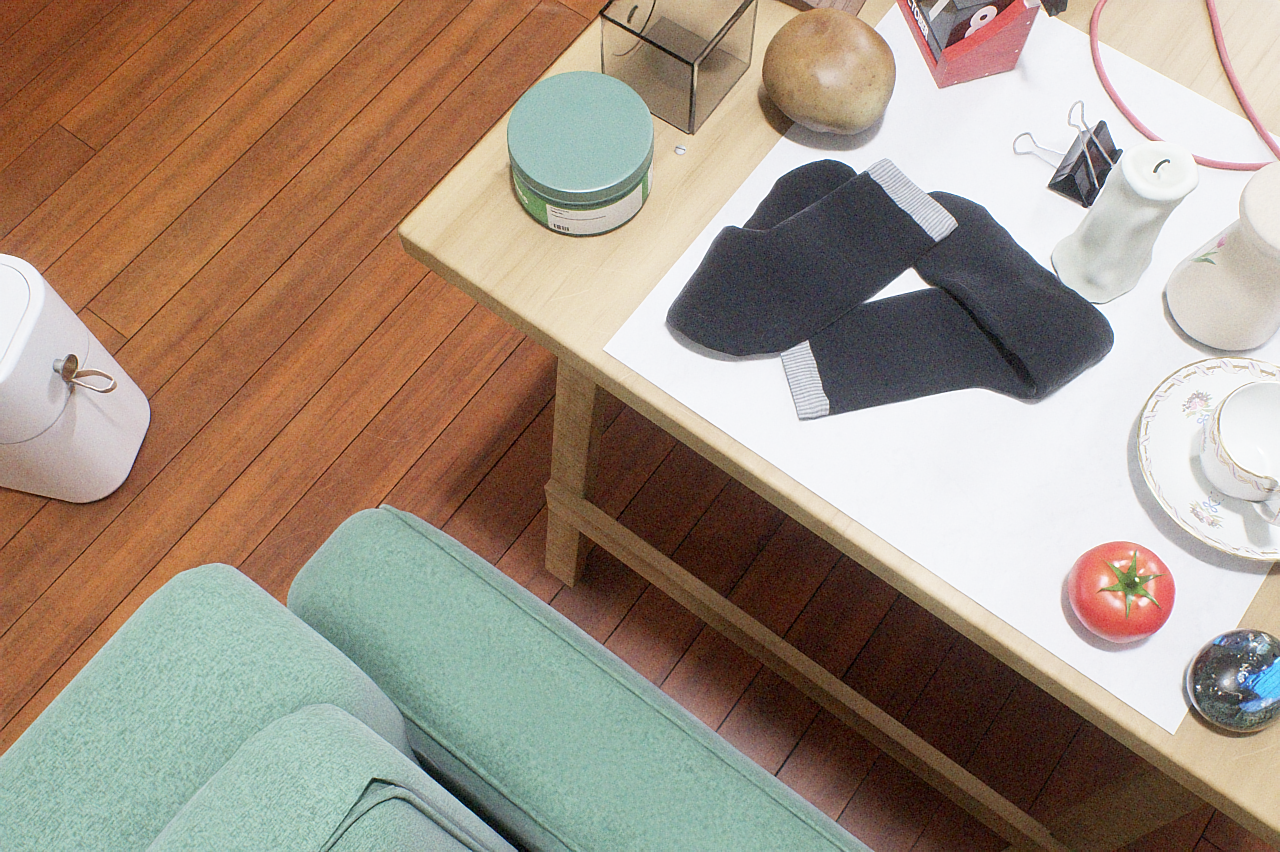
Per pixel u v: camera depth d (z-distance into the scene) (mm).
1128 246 794
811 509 793
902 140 897
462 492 1586
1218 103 909
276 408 1633
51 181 1770
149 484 1593
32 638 1518
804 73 842
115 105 1819
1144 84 914
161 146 1791
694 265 859
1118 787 1069
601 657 922
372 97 1821
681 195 882
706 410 817
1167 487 776
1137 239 787
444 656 899
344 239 1730
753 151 896
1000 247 848
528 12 1879
